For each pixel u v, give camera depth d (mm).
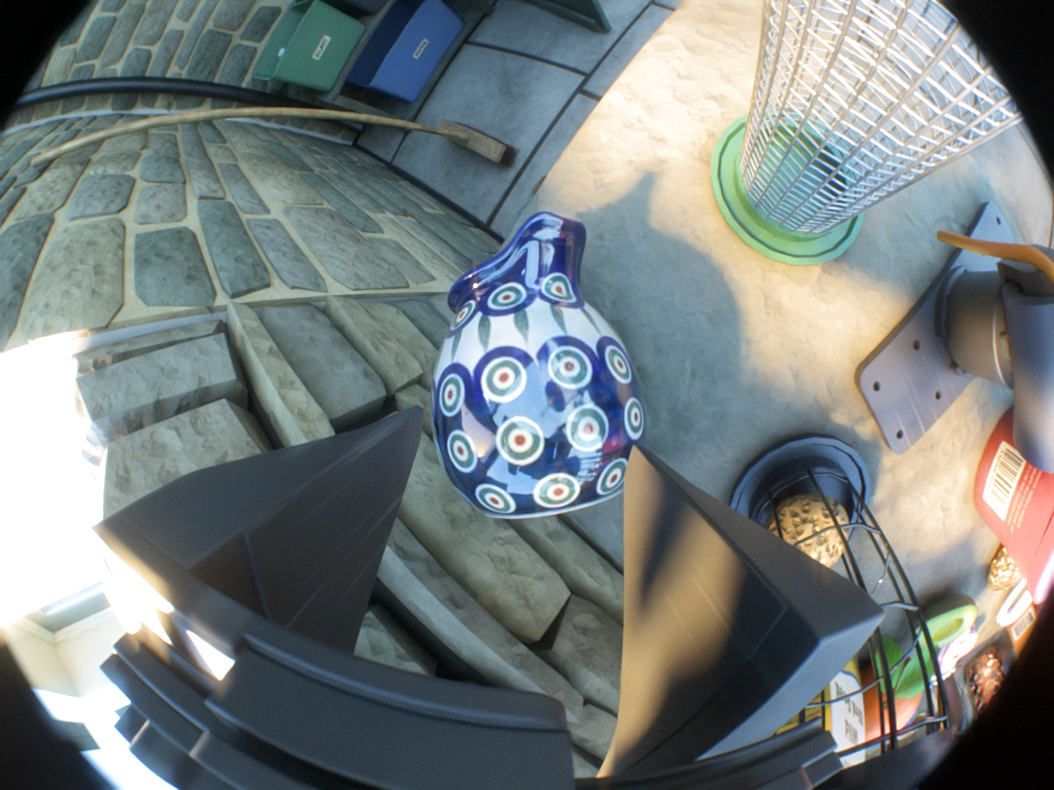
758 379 177
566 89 841
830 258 130
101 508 88
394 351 353
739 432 189
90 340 138
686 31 132
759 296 167
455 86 1014
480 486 140
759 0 91
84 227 149
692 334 192
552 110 884
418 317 454
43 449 104
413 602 189
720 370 188
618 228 199
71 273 122
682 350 197
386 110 1136
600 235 206
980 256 60
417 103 1056
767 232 149
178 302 218
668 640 53
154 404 156
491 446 134
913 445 121
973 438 86
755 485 181
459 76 994
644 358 211
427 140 1131
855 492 120
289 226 438
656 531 72
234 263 292
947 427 103
